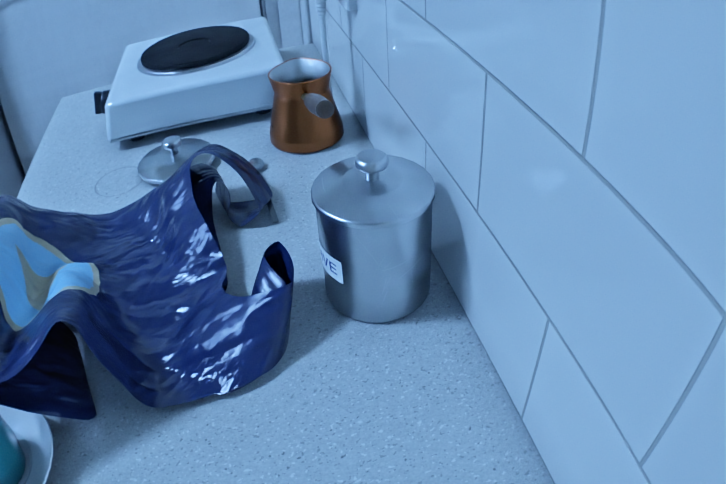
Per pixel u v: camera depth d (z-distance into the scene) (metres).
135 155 0.666
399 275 0.409
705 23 0.140
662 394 0.203
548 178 0.270
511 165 0.308
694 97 0.156
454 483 0.331
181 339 0.422
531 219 0.298
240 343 0.400
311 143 0.631
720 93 0.143
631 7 0.174
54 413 0.347
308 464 0.347
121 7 1.693
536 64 0.254
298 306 0.457
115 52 1.786
